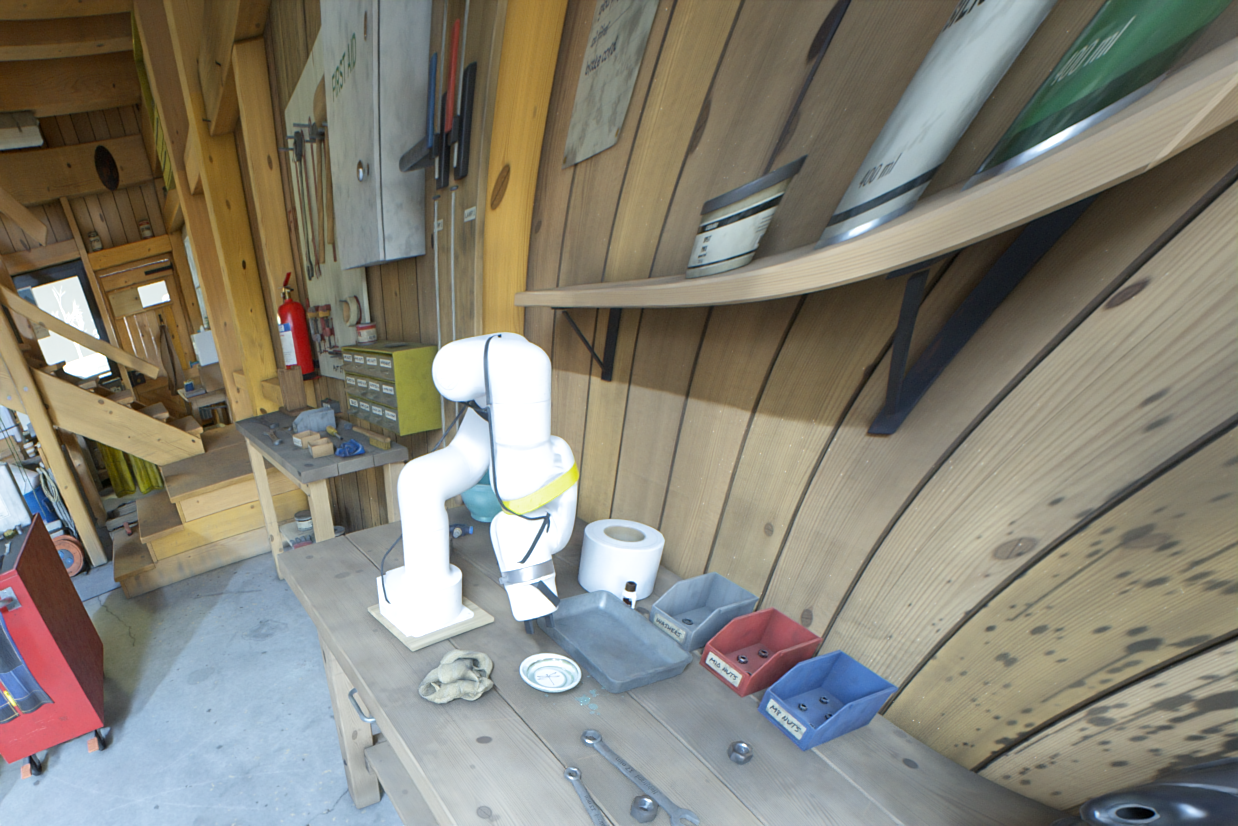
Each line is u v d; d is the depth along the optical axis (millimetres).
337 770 1981
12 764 2352
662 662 813
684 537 934
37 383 2816
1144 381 454
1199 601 458
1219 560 450
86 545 3607
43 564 1942
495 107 796
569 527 699
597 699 784
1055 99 414
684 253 695
